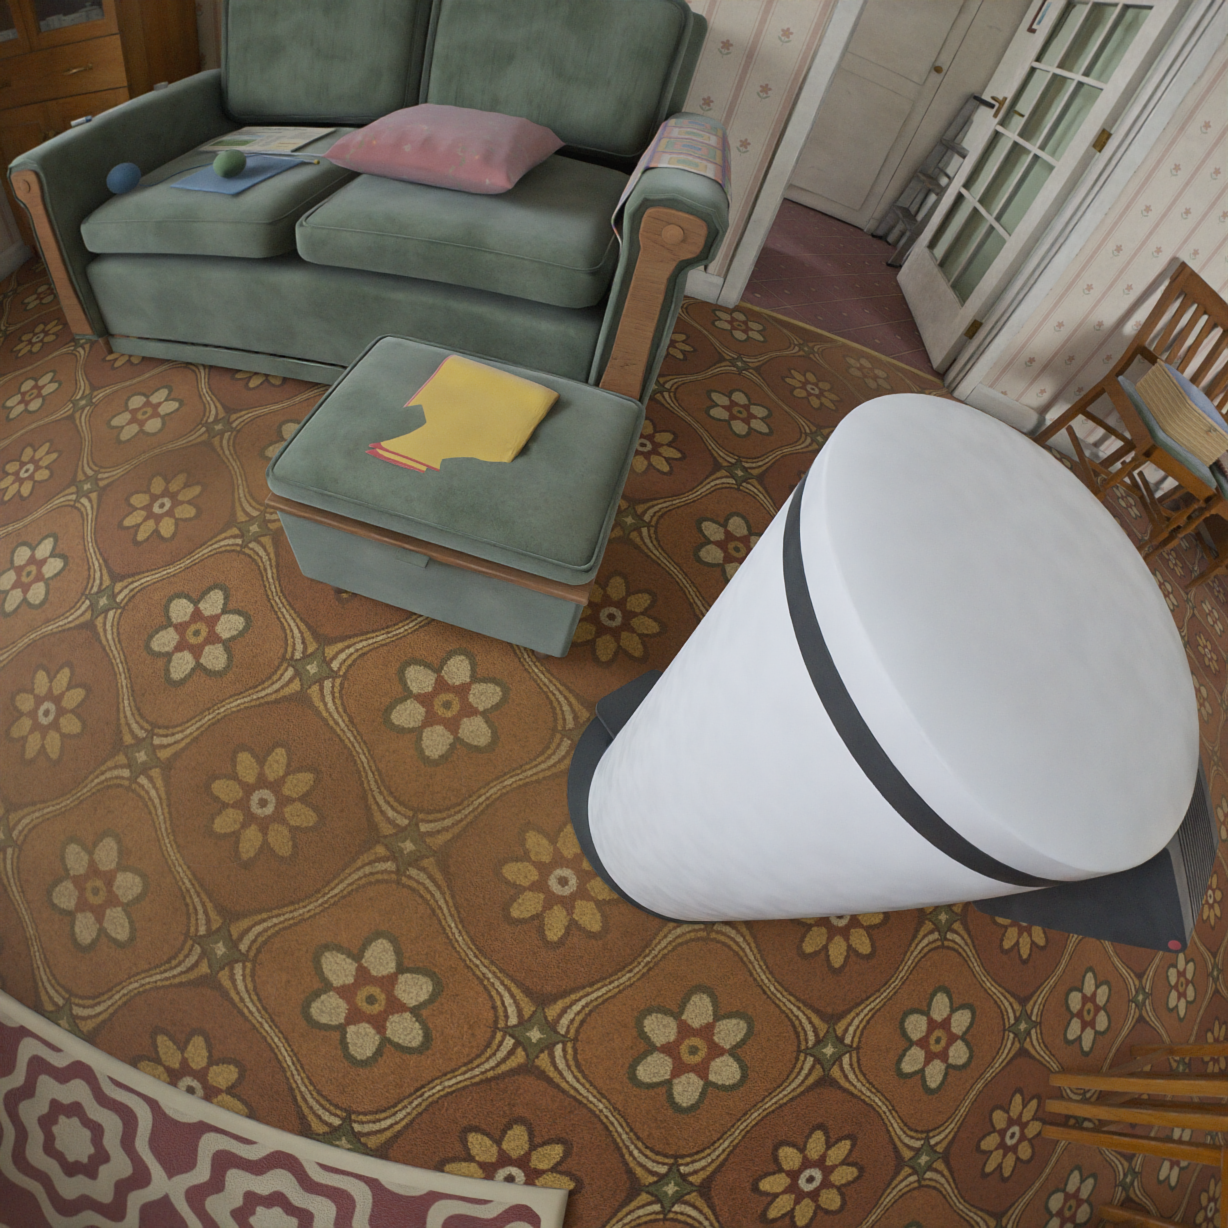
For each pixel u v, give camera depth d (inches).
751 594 14.15
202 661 31.72
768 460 52.82
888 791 9.98
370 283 36.08
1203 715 52.58
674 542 44.99
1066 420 65.50
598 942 29.29
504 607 30.78
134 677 29.84
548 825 32.19
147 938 22.73
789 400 59.08
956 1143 24.79
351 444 26.44
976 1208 21.84
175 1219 14.15
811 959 30.87
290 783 29.71
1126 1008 31.26
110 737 27.55
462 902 28.85
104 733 27.53
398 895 28.20
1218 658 60.41
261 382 44.57
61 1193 12.29
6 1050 15.44
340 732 32.00
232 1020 22.06
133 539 34.35
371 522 26.41
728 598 16.35
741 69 42.29
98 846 24.22
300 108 38.80
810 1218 21.55
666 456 49.83
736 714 14.29
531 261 33.24
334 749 31.40
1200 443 47.70
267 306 37.13
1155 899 9.35
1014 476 12.97
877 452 11.98
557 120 40.44
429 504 26.10
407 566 29.44
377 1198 18.59
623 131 41.01
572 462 29.24
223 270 34.49
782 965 30.41
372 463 26.40
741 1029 27.96
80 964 20.38
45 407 37.83
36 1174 12.26
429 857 29.69
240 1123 18.83
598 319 38.63
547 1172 21.68
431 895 28.64
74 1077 16.52
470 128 32.18
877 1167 23.72
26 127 32.27
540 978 27.60
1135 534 68.72
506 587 29.03
